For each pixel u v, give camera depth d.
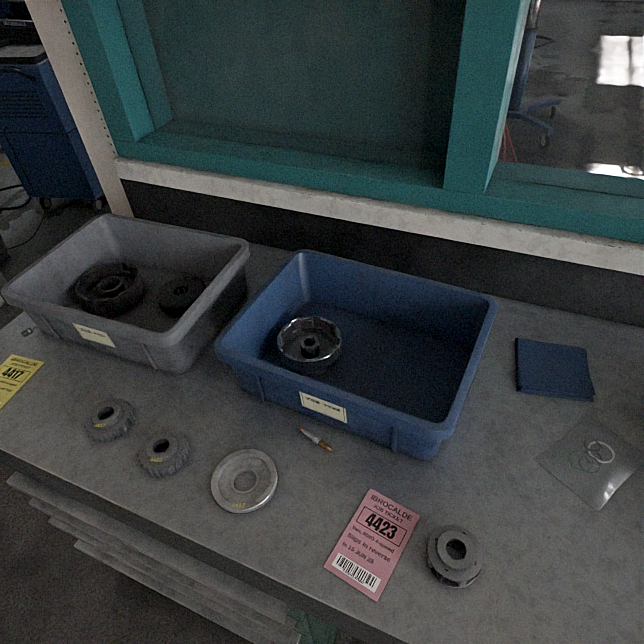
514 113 3.944
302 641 1.137
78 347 1.197
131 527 1.058
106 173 1.580
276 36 1.231
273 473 0.901
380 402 1.020
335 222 1.299
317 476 0.909
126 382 1.105
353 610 0.744
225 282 1.143
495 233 1.102
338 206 1.232
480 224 1.103
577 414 0.975
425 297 1.091
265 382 0.982
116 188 1.609
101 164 1.561
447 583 0.753
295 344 1.148
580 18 6.568
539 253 1.091
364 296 1.174
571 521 0.822
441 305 1.084
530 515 0.833
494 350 1.112
